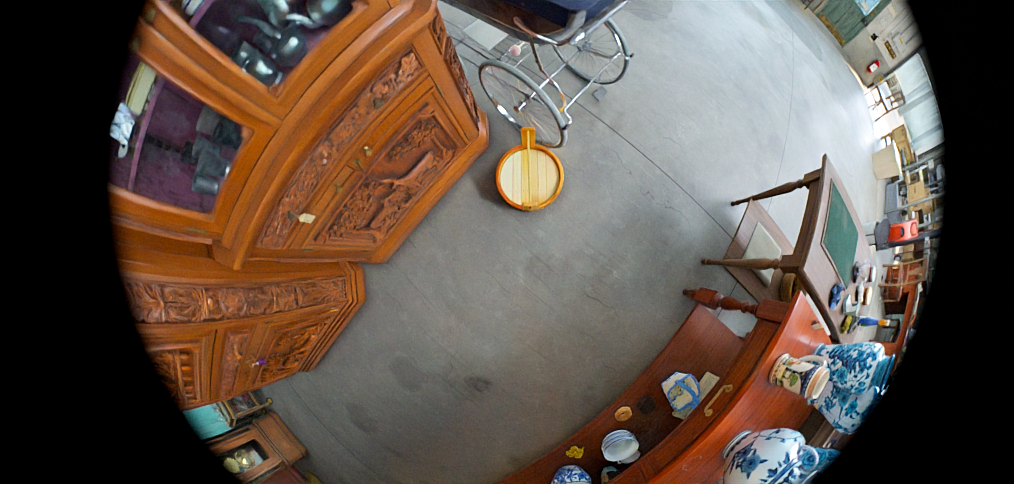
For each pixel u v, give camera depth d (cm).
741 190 123.9
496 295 115.3
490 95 125.6
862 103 147.1
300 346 75.6
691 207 123.0
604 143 134.0
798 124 135.6
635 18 160.7
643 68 147.2
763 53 155.9
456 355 106.7
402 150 78.9
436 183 118.1
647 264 116.5
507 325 111.1
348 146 57.3
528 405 97.9
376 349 106.3
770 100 141.5
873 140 128.9
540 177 122.7
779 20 176.0
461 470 81.3
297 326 67.4
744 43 157.9
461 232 123.9
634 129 135.8
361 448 80.7
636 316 109.5
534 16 63.2
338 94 43.0
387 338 108.5
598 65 147.9
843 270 38.9
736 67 149.4
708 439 30.5
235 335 32.7
